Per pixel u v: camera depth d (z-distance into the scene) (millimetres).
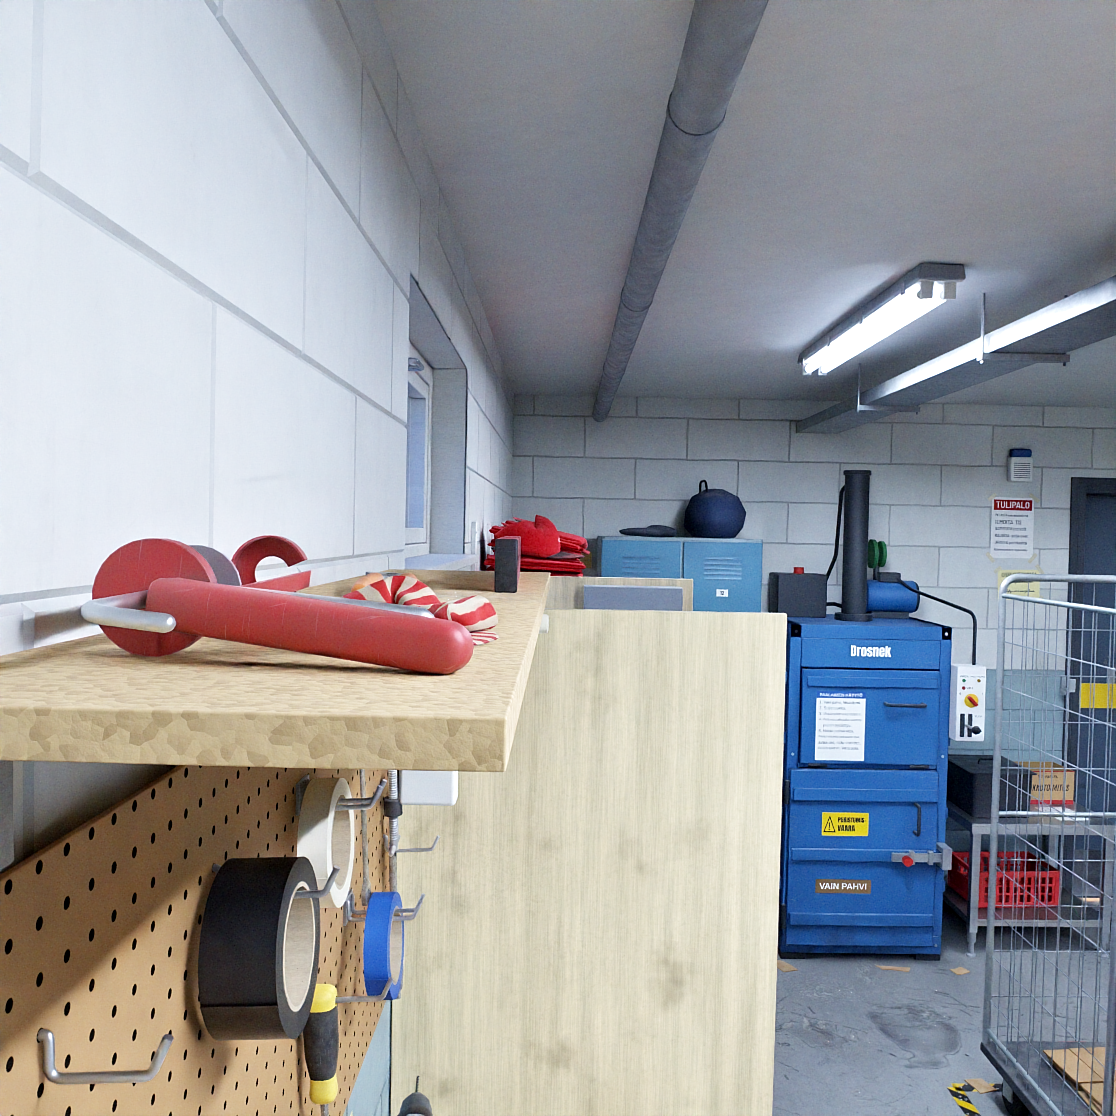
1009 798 4504
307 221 976
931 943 4354
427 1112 1275
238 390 782
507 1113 1562
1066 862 5006
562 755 1549
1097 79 1434
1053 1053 3150
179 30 644
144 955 563
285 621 424
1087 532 5132
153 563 458
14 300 459
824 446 4968
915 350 3573
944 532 4979
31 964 440
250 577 712
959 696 4303
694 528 4636
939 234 2199
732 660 1546
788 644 4390
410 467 2534
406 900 1554
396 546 1545
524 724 1548
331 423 1097
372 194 1296
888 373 4089
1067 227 2123
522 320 3210
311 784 894
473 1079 1561
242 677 403
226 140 739
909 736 4347
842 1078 3424
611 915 1555
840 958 4414
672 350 3684
